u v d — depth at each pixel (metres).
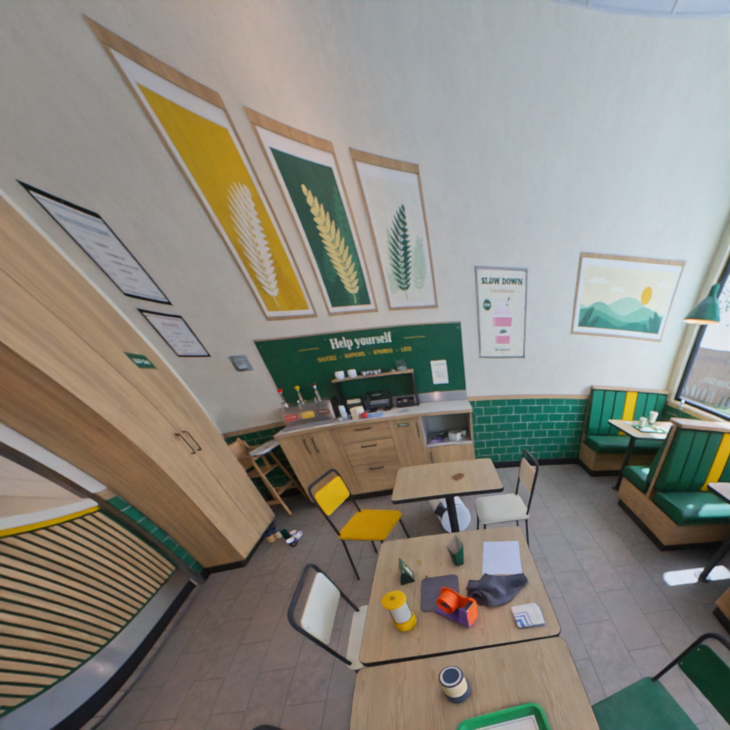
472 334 2.361
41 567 1.307
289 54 1.422
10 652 1.197
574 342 2.541
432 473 1.799
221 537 2.049
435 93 1.492
